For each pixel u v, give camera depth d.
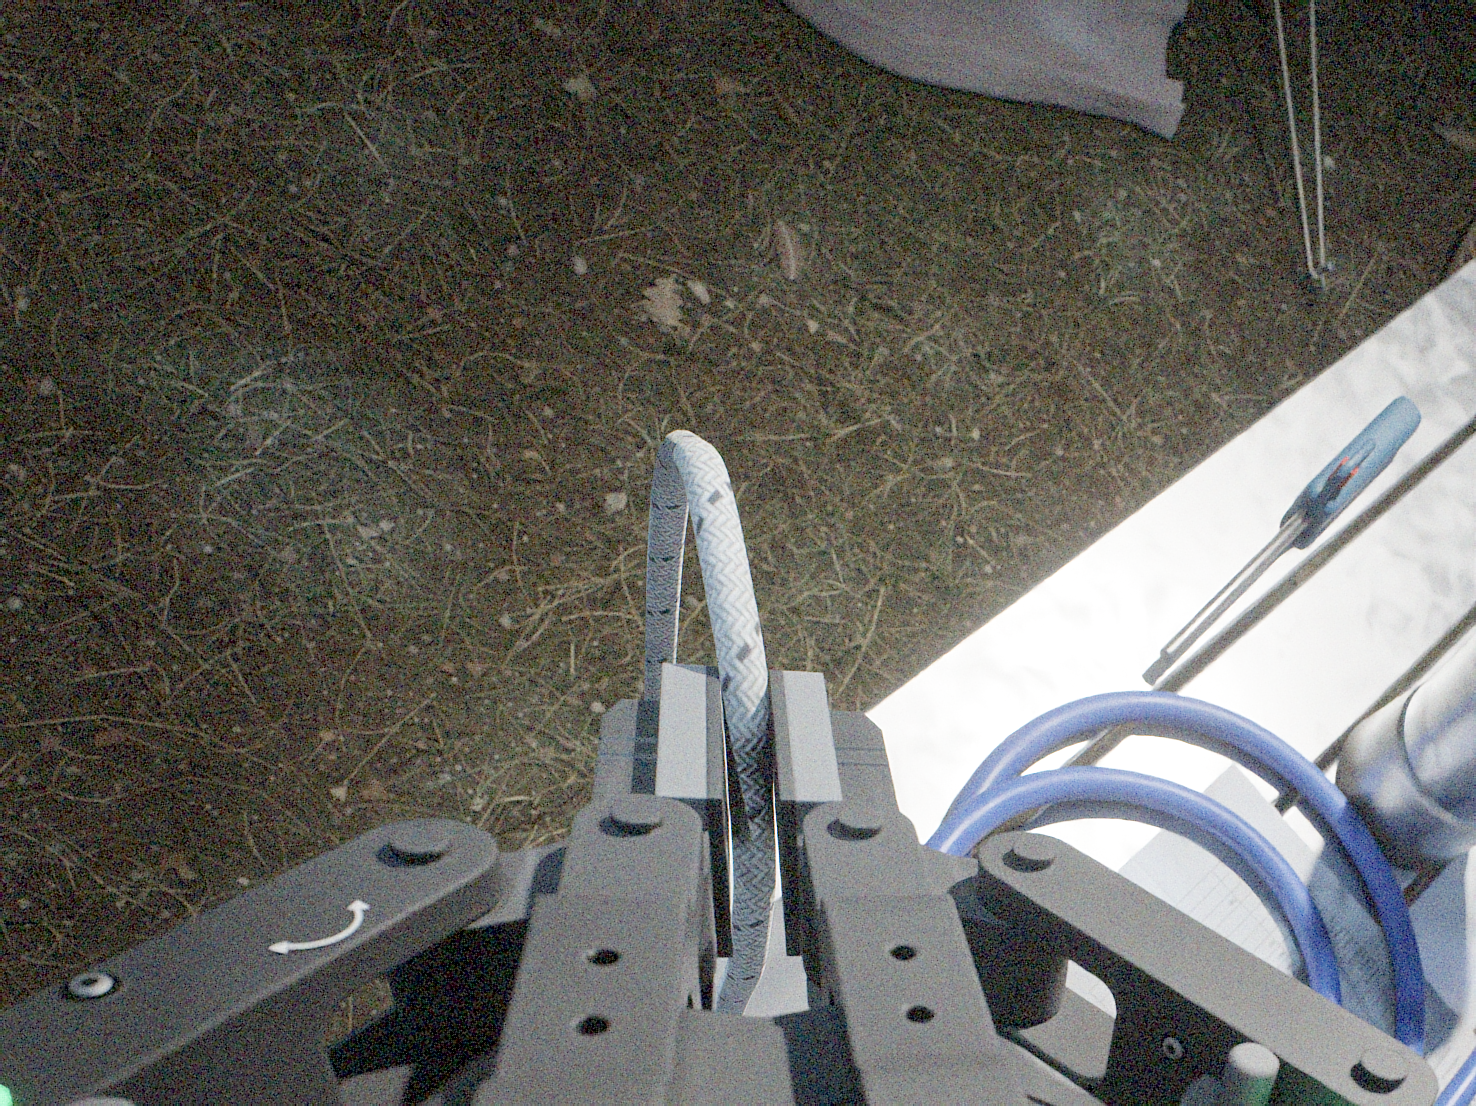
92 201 1.131
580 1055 0.094
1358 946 0.661
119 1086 0.090
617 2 1.397
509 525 1.241
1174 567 0.654
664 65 1.408
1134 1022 0.131
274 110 1.213
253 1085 0.100
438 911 0.113
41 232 1.109
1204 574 0.662
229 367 1.155
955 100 1.571
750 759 0.161
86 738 1.054
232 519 1.134
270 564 1.140
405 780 1.157
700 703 0.151
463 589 1.206
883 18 1.498
